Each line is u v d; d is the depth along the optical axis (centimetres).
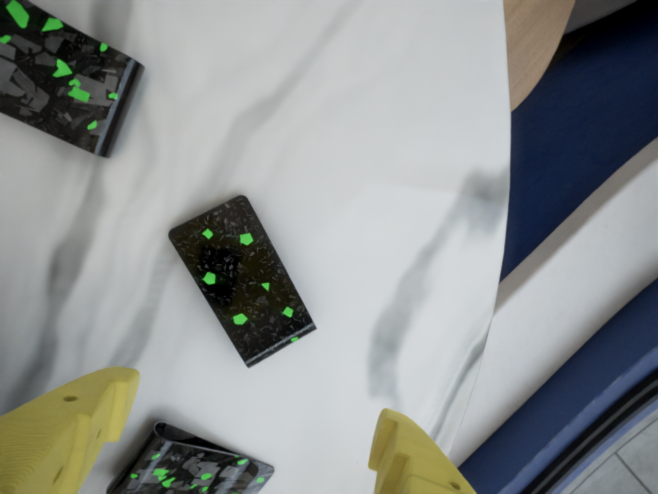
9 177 9.8
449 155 13.3
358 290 13.6
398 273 13.9
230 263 11.5
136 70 9.4
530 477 41.5
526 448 42.2
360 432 15.2
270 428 14.0
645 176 42.1
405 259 13.9
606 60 73.5
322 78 11.5
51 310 10.9
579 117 64.8
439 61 12.4
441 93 12.7
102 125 9.4
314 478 15.1
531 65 45.5
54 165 10.0
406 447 6.2
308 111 11.6
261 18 10.6
